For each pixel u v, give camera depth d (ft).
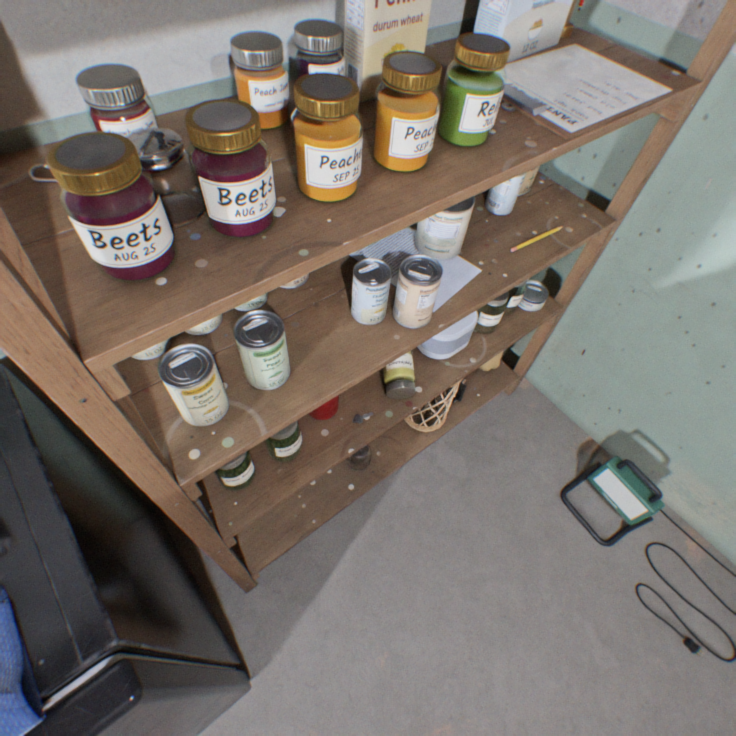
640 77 2.648
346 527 4.623
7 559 1.751
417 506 4.802
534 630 4.215
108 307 1.404
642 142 3.468
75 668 1.574
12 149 1.846
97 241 1.311
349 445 3.351
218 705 3.024
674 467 4.697
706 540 4.821
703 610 4.423
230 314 2.703
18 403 2.144
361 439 3.386
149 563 2.773
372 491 4.859
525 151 2.112
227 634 4.018
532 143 2.158
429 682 3.927
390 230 1.771
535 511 4.865
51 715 1.510
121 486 3.346
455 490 4.933
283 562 4.390
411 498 4.846
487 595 4.357
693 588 4.533
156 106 2.073
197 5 1.908
